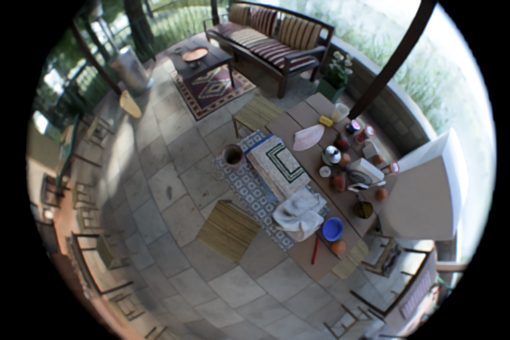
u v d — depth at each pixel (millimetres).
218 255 991
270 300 828
